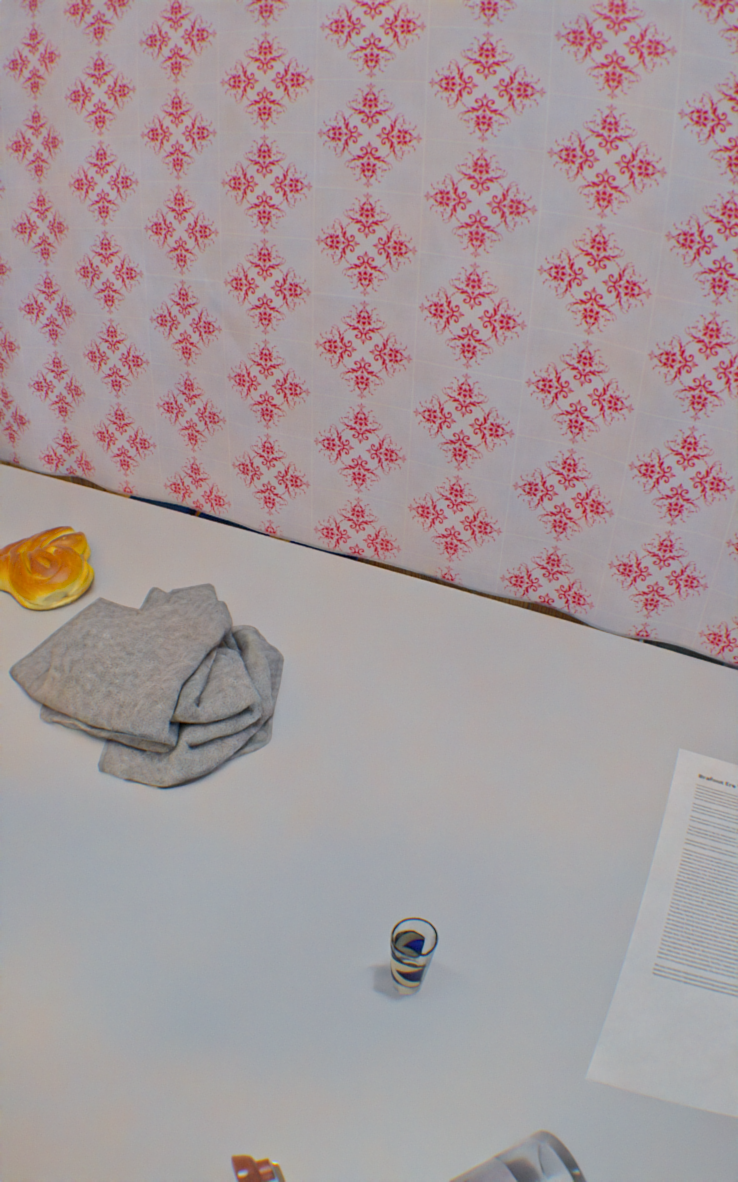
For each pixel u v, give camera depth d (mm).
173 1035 532
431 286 828
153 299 995
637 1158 446
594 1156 451
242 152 826
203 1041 530
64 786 730
